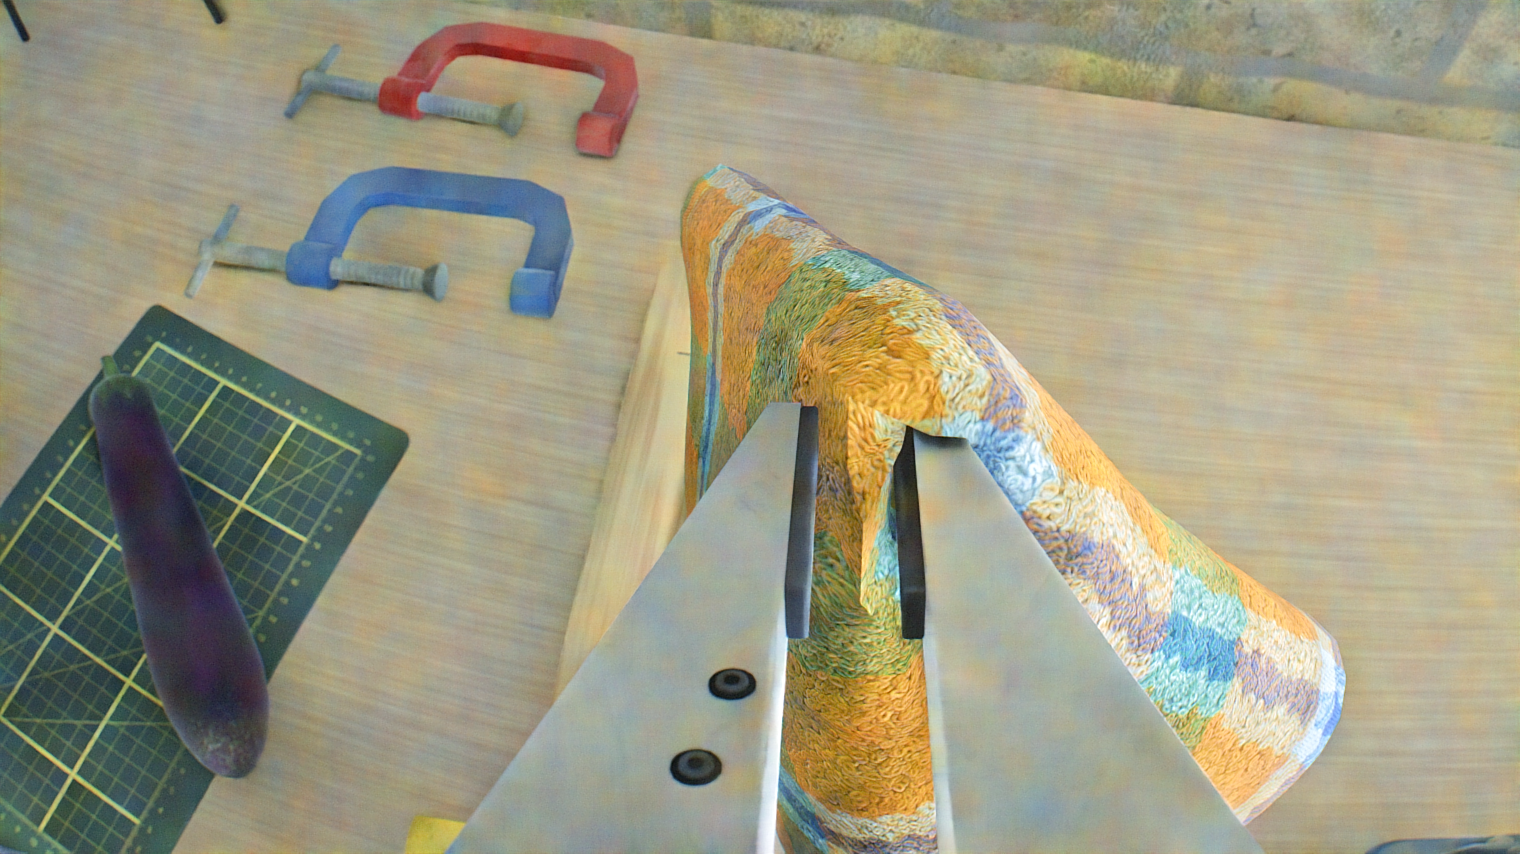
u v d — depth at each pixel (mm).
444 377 520
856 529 106
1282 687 136
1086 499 115
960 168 646
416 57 650
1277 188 652
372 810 368
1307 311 590
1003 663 78
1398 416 544
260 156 603
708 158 636
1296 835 391
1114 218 628
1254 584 145
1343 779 409
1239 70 674
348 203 570
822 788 127
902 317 118
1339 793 404
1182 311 586
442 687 411
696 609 83
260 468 467
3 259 525
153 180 580
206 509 447
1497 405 549
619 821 60
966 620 83
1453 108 674
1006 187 639
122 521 402
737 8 688
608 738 67
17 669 372
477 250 576
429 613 434
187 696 347
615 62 667
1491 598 470
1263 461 523
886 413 107
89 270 531
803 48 705
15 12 626
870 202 624
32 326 500
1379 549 490
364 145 618
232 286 539
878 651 115
